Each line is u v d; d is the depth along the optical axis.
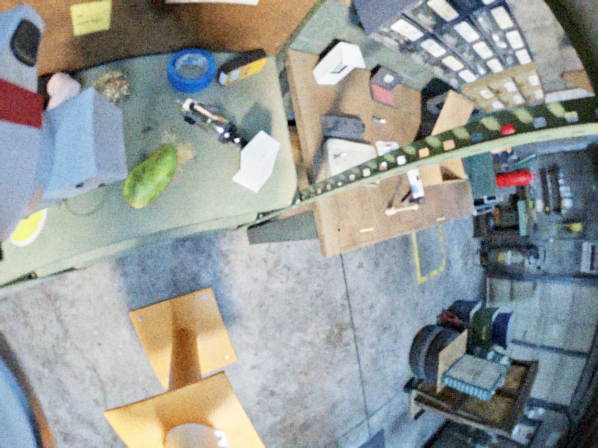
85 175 0.081
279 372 1.423
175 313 1.064
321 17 0.372
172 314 1.055
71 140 0.069
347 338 1.732
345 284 1.697
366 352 1.857
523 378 1.841
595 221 1.731
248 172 0.423
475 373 1.782
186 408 0.423
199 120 0.382
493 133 0.188
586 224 1.868
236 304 1.265
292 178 0.548
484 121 0.191
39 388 0.516
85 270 0.794
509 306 3.149
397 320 2.063
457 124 0.710
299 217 0.698
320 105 0.535
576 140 1.051
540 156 2.222
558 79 0.475
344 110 0.579
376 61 0.594
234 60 0.378
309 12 0.334
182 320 1.085
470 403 1.908
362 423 1.901
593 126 0.081
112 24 0.159
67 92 0.193
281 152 0.527
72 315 0.740
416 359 2.097
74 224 0.286
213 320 1.180
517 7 0.209
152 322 0.994
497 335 2.122
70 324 0.728
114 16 0.143
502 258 2.808
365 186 0.628
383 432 2.103
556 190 2.163
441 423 2.992
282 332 1.430
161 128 0.370
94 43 0.172
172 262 1.063
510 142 0.169
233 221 0.773
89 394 0.745
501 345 2.097
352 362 1.775
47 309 0.641
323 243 0.565
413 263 2.159
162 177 0.347
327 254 0.565
